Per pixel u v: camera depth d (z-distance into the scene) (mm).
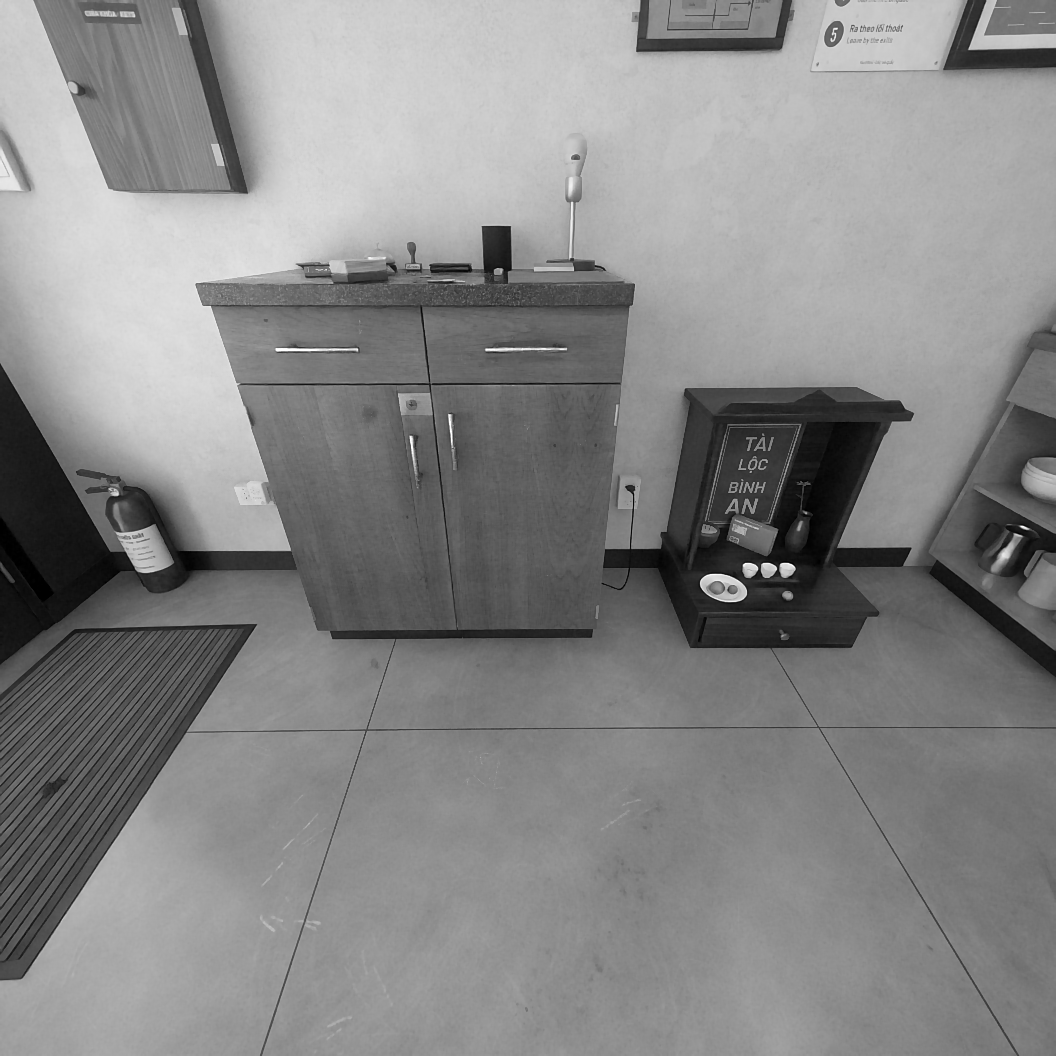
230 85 1135
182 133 1117
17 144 1192
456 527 1249
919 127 1184
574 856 1013
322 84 1134
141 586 1798
